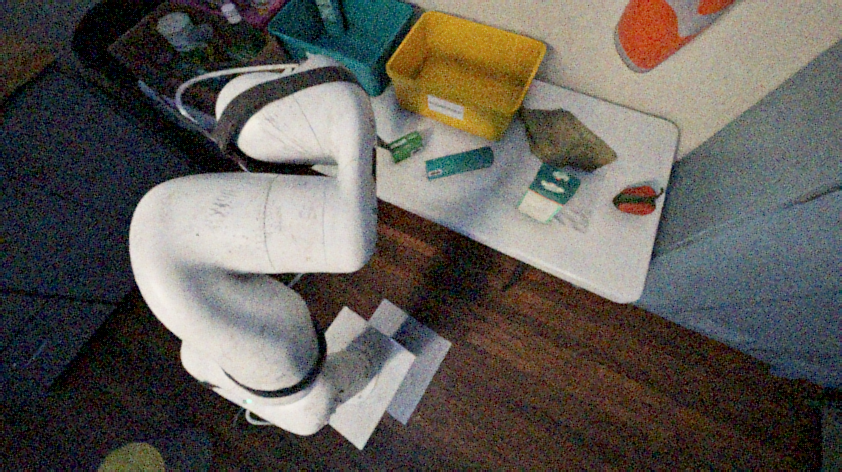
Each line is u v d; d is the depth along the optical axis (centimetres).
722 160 77.5
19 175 92.9
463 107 78.6
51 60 87.7
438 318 139.9
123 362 137.4
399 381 66.0
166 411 129.4
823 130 54.3
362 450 121.7
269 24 88.1
